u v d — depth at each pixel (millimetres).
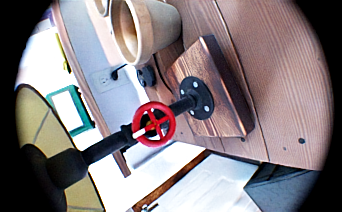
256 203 735
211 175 1306
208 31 205
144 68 398
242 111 192
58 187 124
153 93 457
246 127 191
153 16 190
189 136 384
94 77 446
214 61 184
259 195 693
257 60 167
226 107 195
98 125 299
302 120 149
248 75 185
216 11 181
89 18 451
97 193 208
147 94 503
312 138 145
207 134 256
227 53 196
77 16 431
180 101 217
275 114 175
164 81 367
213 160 1507
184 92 250
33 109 162
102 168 440
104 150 156
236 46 181
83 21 440
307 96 136
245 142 236
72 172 131
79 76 287
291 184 513
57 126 203
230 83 191
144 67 396
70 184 134
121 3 214
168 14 211
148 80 409
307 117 144
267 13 135
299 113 150
